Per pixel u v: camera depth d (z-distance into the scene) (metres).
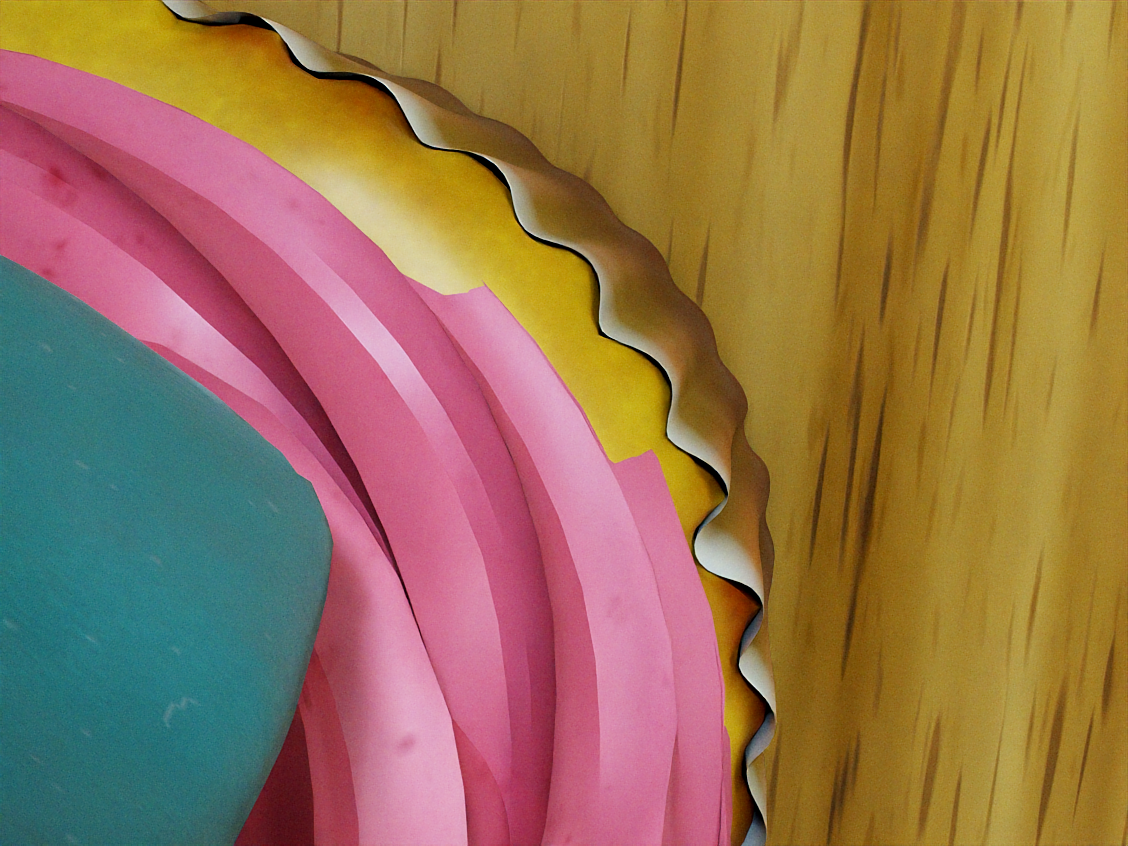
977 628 0.130
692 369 0.118
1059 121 0.122
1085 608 0.128
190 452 0.074
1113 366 0.124
